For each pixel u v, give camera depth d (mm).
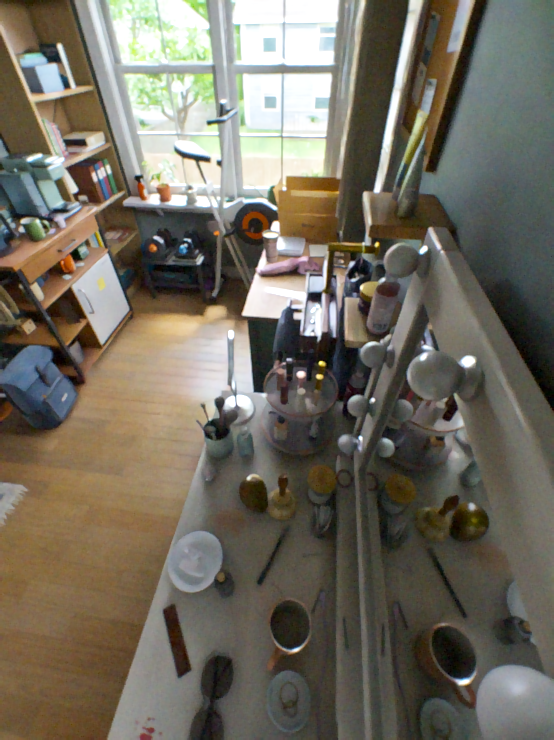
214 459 937
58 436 1890
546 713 131
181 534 796
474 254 443
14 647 1232
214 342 2465
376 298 639
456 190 522
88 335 2215
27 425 1946
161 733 567
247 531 799
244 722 576
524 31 373
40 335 1996
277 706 584
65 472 1731
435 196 617
